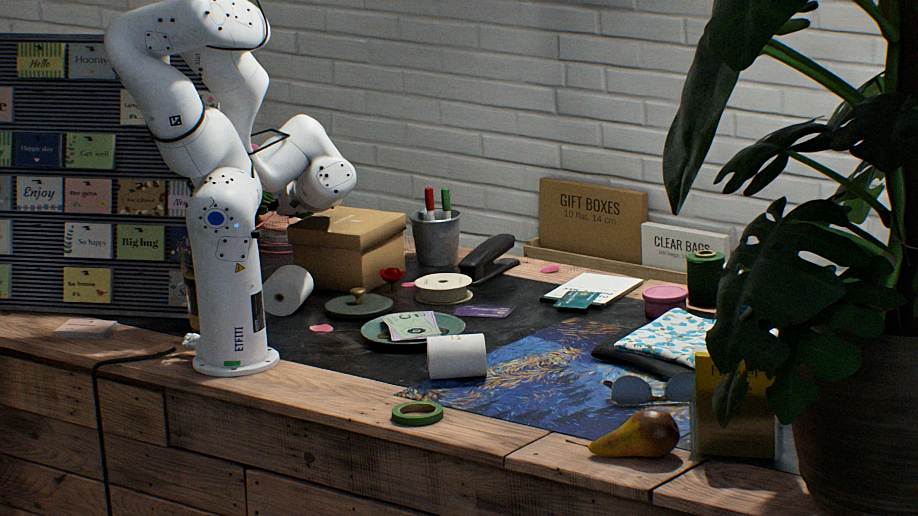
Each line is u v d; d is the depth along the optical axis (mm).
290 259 4281
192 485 3818
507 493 3412
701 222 4943
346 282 4075
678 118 2806
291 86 5526
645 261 4998
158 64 3605
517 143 5170
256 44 3688
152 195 3979
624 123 4988
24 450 4052
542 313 3932
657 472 3268
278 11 5478
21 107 4044
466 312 3951
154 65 3599
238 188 3656
